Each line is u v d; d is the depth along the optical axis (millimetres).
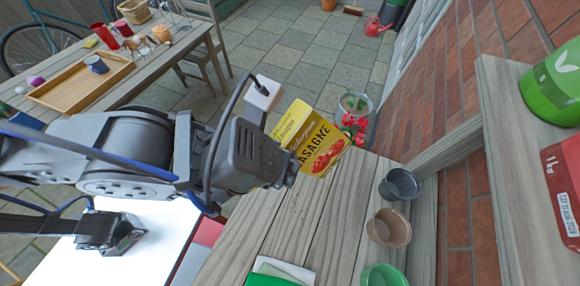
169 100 2025
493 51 565
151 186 152
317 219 578
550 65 253
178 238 598
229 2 2917
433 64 982
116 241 526
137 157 149
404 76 1453
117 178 136
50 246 1288
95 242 448
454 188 503
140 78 1132
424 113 859
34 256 1256
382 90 2140
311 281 484
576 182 184
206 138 191
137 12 1392
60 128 153
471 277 370
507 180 210
